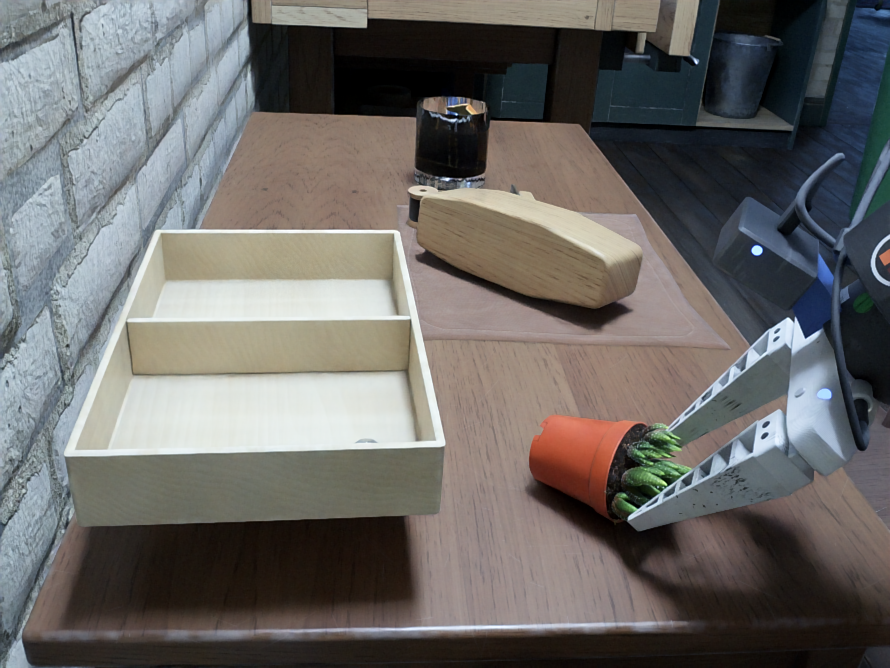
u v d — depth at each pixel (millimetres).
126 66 705
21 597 495
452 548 482
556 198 996
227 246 614
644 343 703
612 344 698
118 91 694
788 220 400
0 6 455
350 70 3434
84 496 392
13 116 482
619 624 441
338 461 401
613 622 441
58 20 554
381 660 434
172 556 463
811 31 3776
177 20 902
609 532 501
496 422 593
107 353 457
